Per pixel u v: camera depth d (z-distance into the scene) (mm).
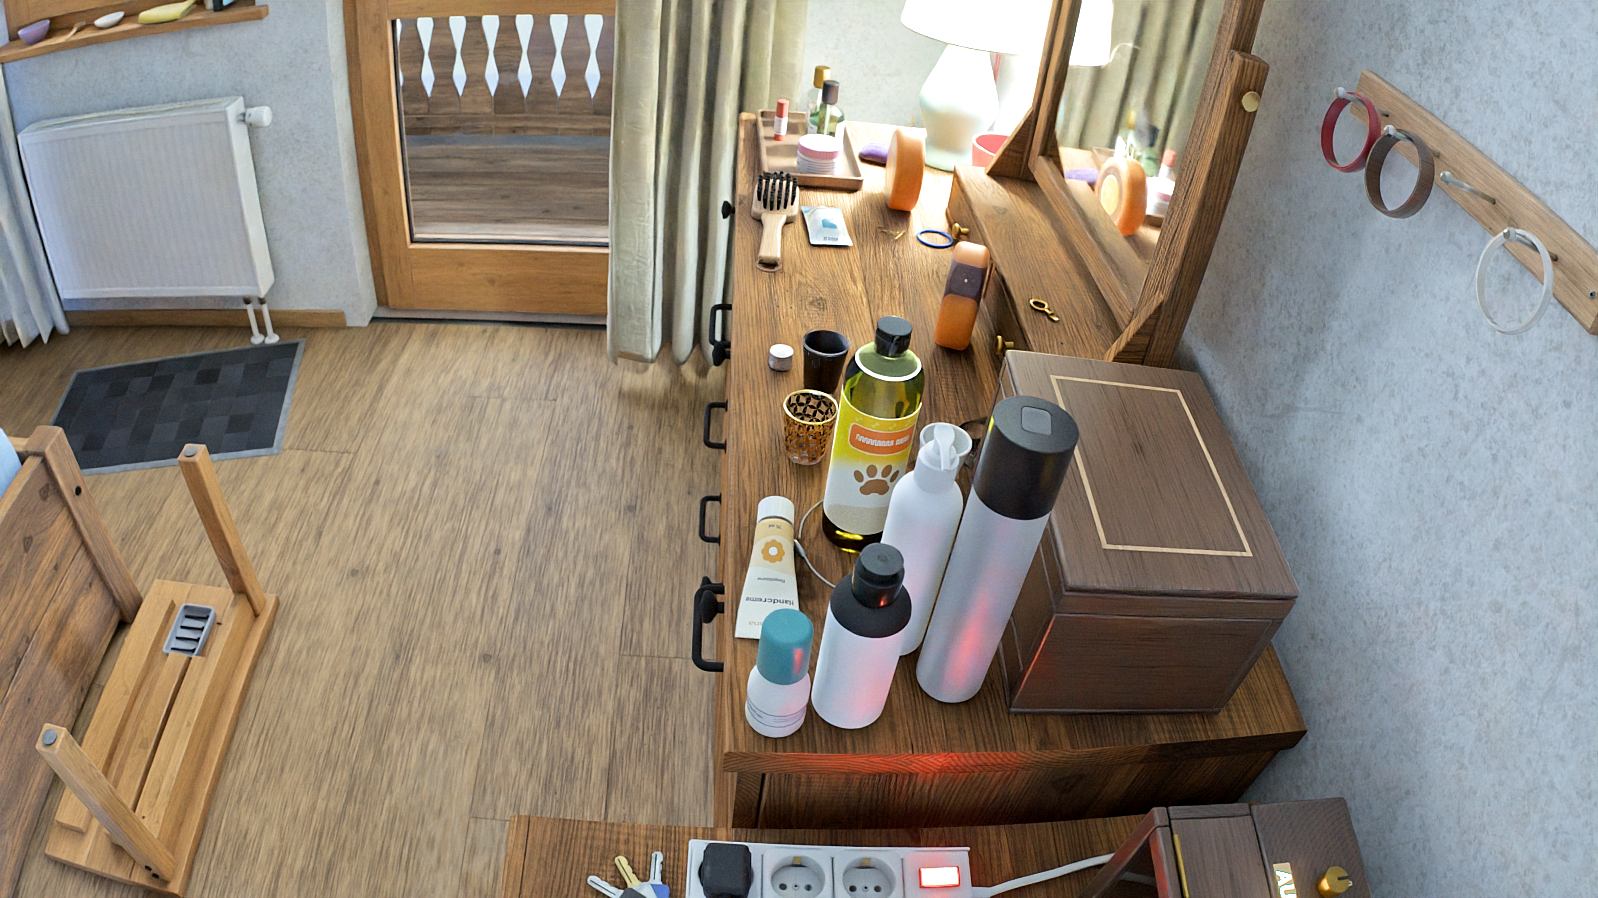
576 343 2484
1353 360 701
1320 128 735
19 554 1222
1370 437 674
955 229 1204
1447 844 514
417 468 2060
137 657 1488
